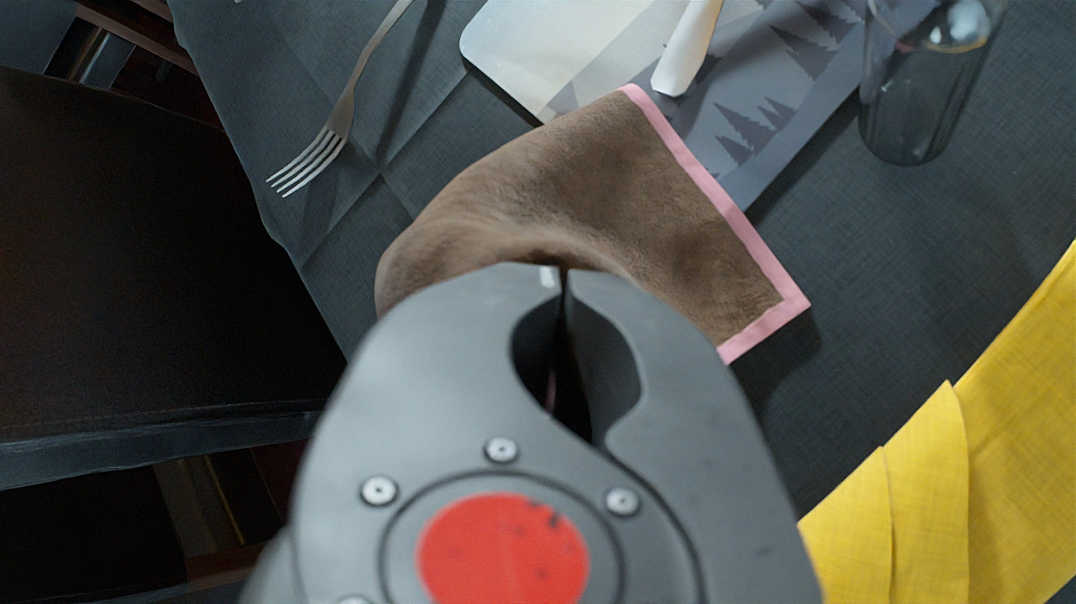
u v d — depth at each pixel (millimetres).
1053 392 153
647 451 78
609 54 270
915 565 152
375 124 333
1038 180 184
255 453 1412
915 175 206
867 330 208
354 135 339
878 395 203
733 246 232
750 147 235
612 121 243
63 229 395
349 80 334
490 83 300
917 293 201
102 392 338
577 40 279
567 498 70
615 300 127
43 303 343
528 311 114
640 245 235
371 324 313
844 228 216
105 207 445
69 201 418
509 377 90
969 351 190
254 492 816
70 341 342
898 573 154
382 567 58
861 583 159
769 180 230
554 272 146
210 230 529
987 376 164
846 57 221
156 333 401
